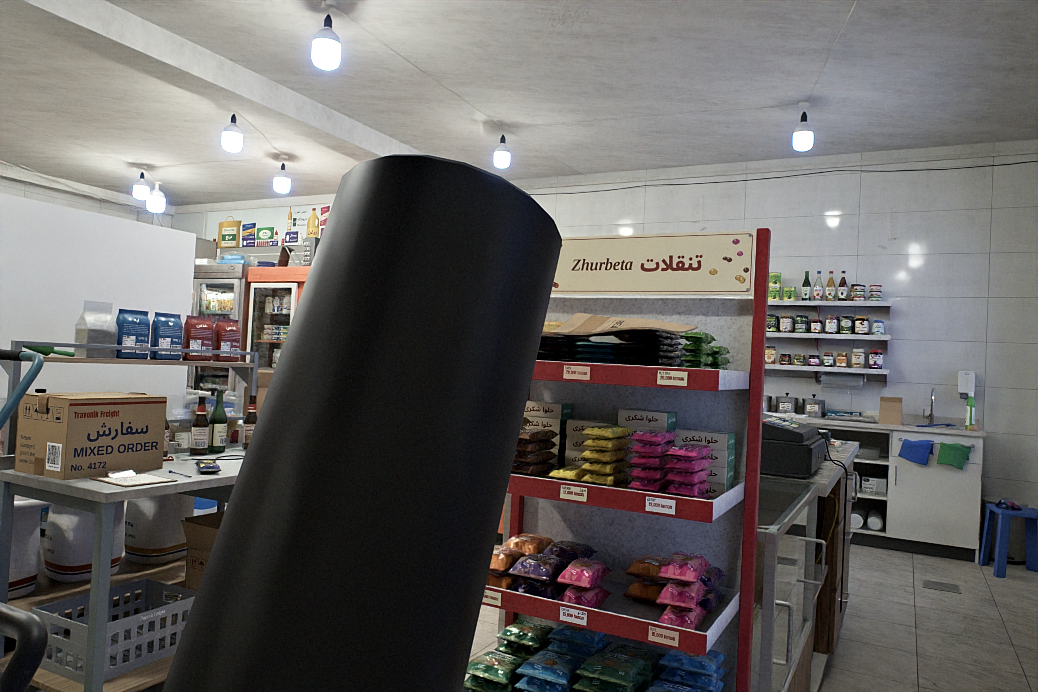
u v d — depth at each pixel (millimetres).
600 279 1629
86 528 2905
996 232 5523
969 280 5589
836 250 6032
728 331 1522
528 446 1441
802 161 6186
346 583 77
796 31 3945
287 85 5151
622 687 1332
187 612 2551
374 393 84
